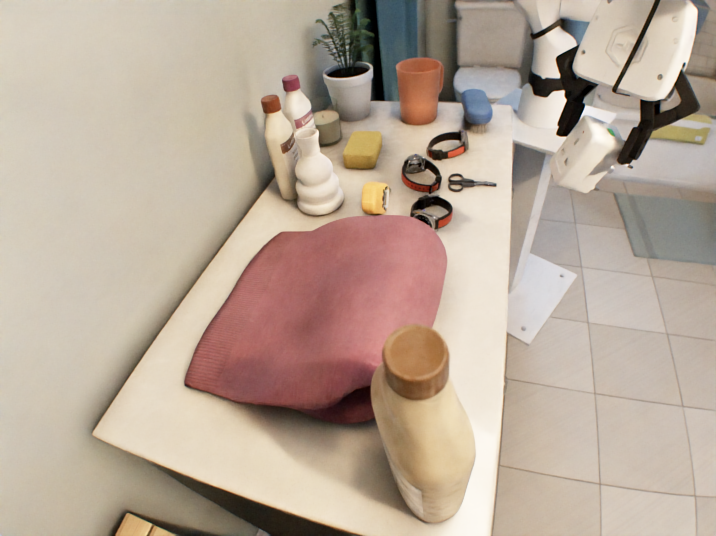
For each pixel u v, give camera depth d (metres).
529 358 1.390
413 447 0.245
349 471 0.413
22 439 0.390
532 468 1.131
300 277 0.573
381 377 0.270
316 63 1.001
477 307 0.546
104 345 0.498
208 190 0.667
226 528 0.860
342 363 0.389
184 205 0.616
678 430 1.132
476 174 0.772
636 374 1.289
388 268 0.477
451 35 2.434
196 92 0.600
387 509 0.383
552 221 1.881
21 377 0.387
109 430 0.472
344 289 0.470
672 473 1.047
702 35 1.920
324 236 0.599
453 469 0.247
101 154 0.456
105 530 0.514
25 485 0.391
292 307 0.533
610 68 0.349
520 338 1.438
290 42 0.856
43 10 0.343
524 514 1.046
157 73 0.517
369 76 0.923
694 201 1.867
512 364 1.382
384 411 0.271
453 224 0.674
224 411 0.478
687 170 1.887
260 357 0.495
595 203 1.942
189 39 0.563
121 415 0.486
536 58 0.974
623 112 1.793
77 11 0.382
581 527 0.997
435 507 0.305
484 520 0.364
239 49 0.685
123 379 0.536
